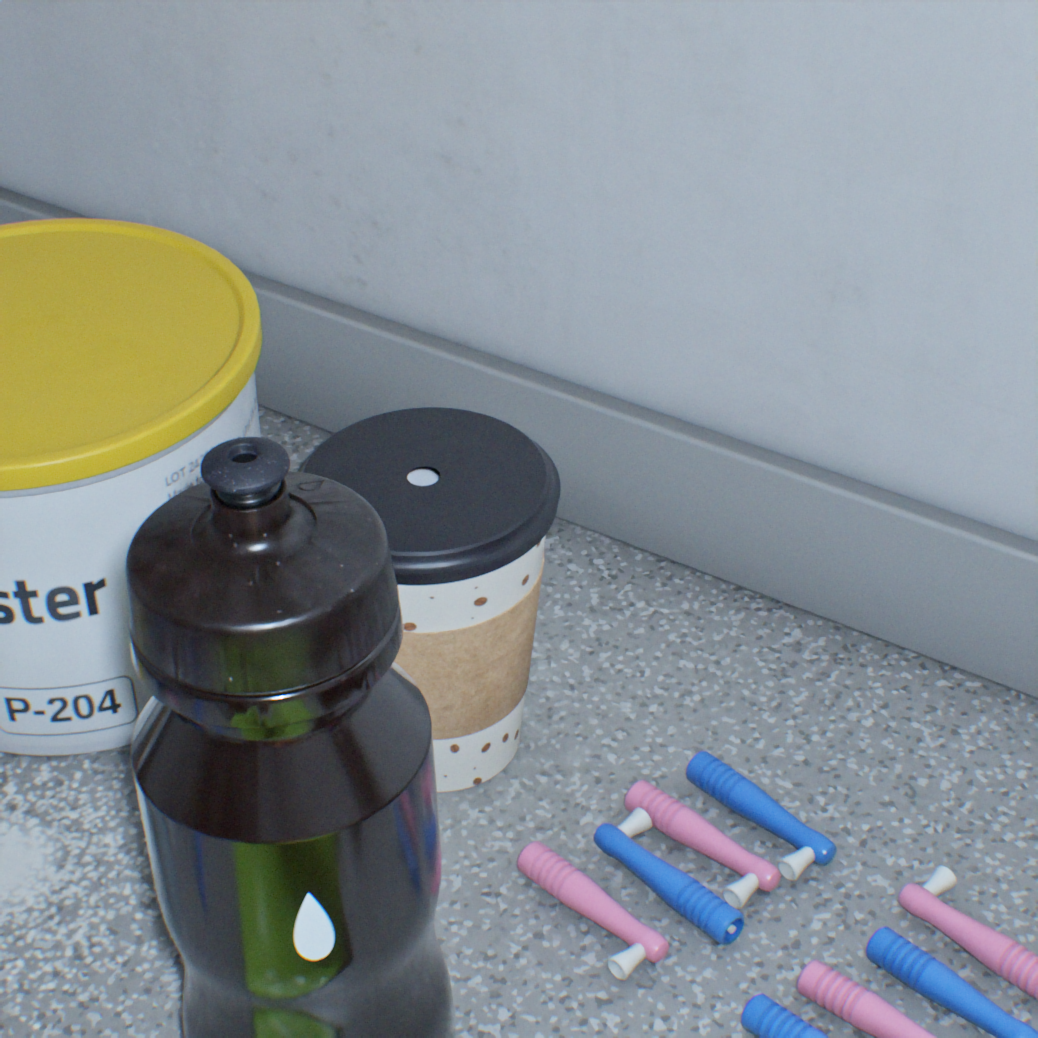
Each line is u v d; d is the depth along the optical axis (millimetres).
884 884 683
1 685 722
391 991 559
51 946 675
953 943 663
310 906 522
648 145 729
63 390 694
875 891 681
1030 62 632
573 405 799
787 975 656
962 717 742
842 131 682
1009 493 720
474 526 653
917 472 738
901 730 738
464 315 823
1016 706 746
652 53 708
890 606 762
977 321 691
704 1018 644
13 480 662
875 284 706
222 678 485
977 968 655
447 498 665
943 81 652
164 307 732
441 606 659
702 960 661
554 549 824
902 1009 644
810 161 695
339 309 852
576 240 770
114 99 871
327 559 490
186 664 486
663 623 787
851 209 696
